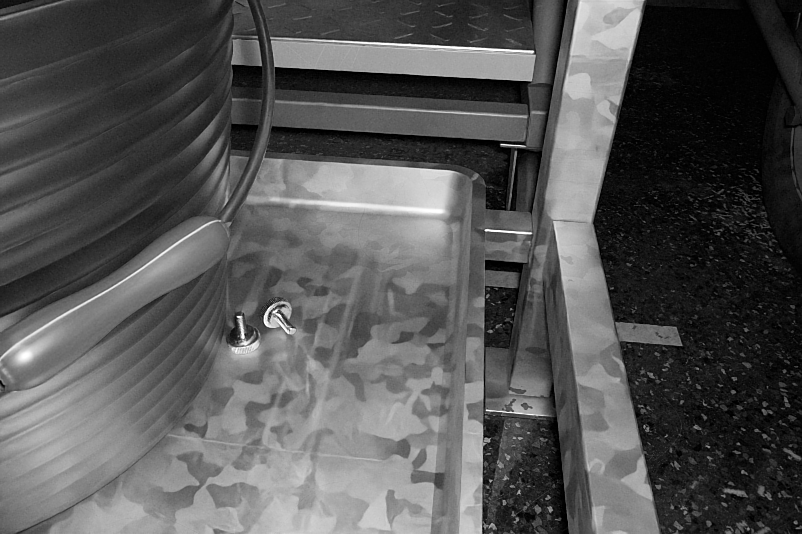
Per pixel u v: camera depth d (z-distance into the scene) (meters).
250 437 0.339
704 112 1.085
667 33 1.391
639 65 1.245
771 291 0.723
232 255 0.461
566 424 0.361
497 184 0.894
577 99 0.414
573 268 0.428
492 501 0.515
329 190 0.505
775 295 0.718
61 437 0.264
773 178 0.787
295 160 0.495
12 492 0.266
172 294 0.280
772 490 0.527
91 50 0.186
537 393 0.587
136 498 0.311
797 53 0.676
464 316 0.374
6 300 0.207
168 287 0.238
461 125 0.651
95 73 0.191
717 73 1.220
